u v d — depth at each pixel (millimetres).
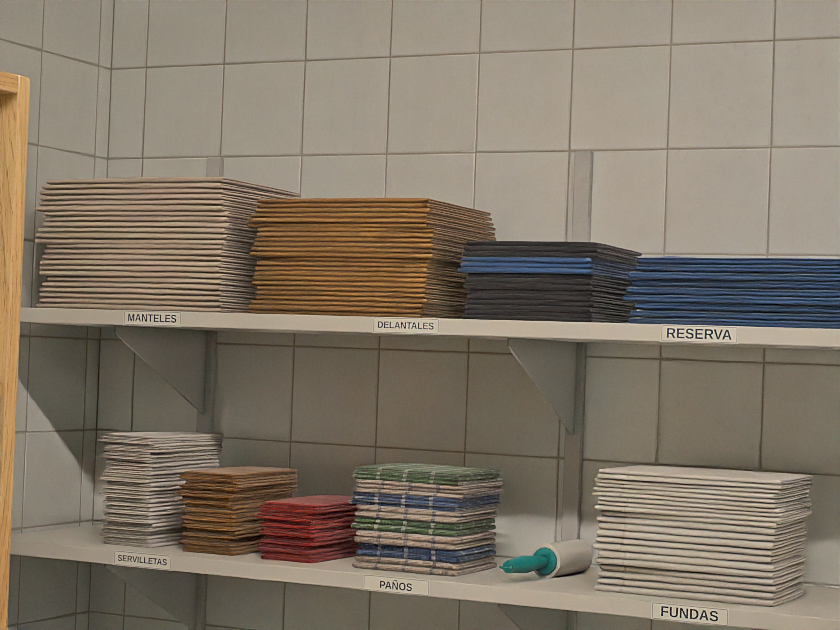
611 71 2685
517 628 2716
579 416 2669
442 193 2797
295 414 2895
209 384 2948
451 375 2779
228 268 2665
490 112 2767
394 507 2512
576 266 2406
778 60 2576
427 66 2817
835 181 2535
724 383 2593
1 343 2128
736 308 2284
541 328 2373
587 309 2400
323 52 2898
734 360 2588
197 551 2652
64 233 2732
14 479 2868
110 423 3049
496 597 2387
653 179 2650
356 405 2848
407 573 2495
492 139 2764
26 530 2898
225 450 2949
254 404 2929
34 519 2916
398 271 2509
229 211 2640
